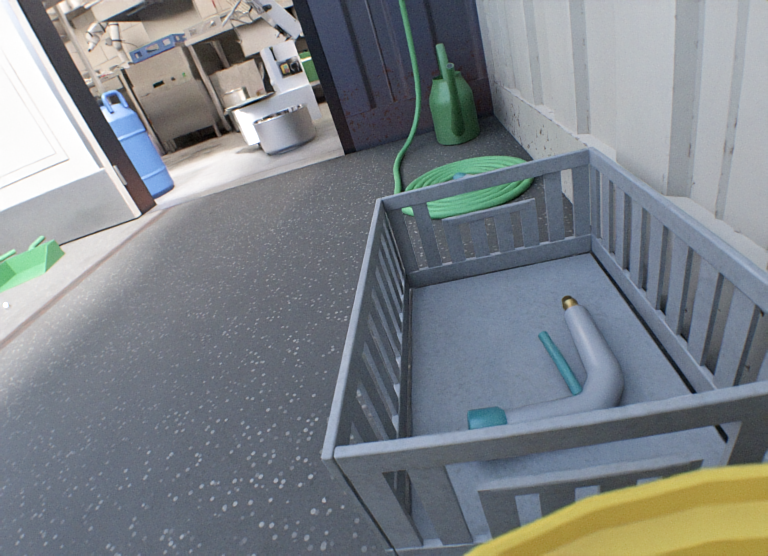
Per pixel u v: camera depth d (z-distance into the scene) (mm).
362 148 1565
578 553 91
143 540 391
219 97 3764
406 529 271
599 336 406
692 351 352
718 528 87
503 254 593
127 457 500
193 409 547
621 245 471
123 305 936
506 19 1006
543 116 799
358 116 1498
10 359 867
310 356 576
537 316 499
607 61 508
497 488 236
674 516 91
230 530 378
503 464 351
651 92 390
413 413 427
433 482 235
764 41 254
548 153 828
